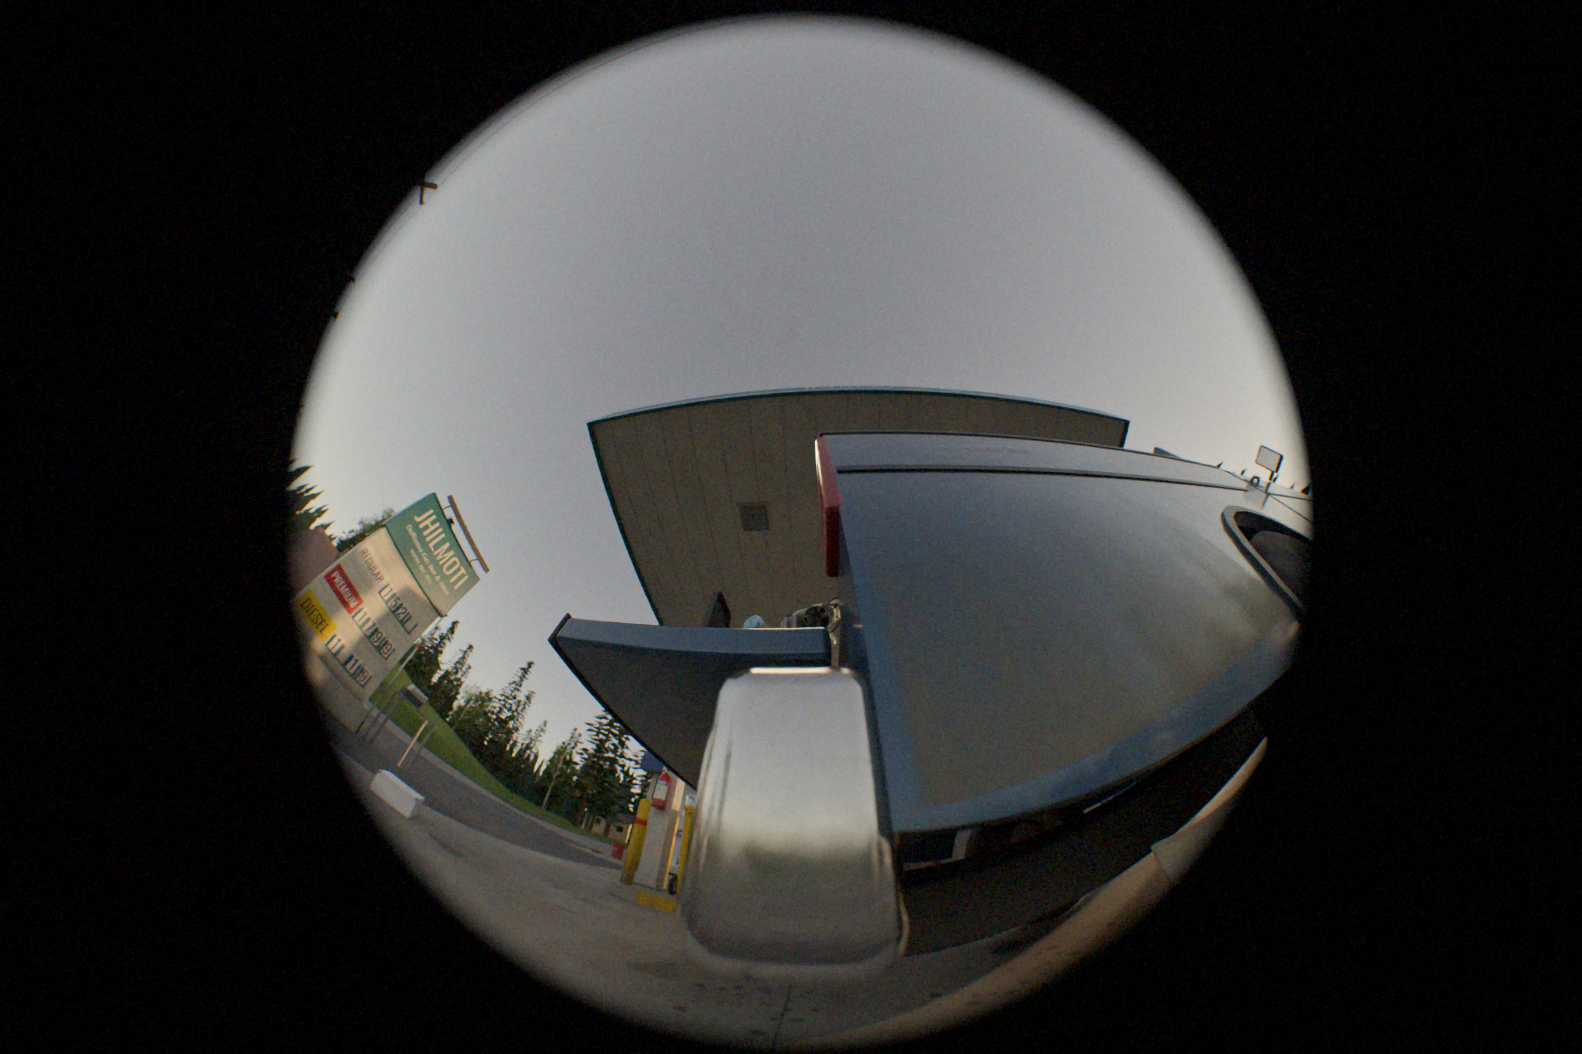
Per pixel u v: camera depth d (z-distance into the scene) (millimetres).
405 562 1678
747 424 3595
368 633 1117
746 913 71
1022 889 238
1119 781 91
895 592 250
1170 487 431
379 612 1292
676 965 446
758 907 74
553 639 409
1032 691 151
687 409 3491
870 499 410
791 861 93
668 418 3545
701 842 102
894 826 103
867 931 62
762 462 3848
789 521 4282
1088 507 360
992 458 563
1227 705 73
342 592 890
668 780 2437
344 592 912
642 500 4148
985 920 213
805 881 84
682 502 4158
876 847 97
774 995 333
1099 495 397
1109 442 3356
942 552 294
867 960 51
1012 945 396
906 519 357
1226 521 264
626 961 369
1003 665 173
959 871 321
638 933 659
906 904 76
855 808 114
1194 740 75
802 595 4990
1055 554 271
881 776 132
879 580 265
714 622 591
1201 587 175
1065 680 151
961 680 170
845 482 468
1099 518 329
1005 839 901
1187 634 139
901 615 227
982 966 329
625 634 421
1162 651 138
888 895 77
